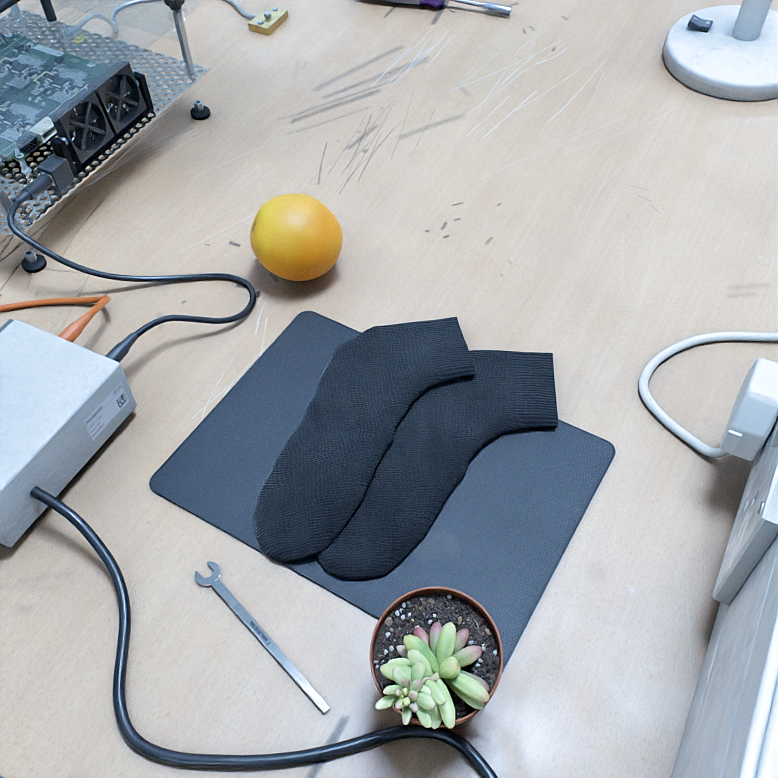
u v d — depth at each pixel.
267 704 0.467
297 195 0.632
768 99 0.797
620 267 0.669
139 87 0.718
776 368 0.484
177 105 0.815
